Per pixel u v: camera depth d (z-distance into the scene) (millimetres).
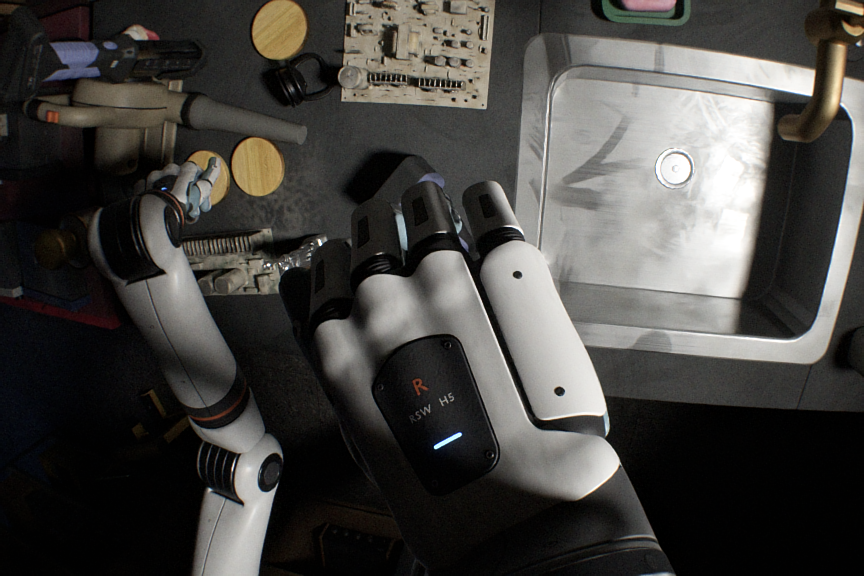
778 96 588
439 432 124
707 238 772
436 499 118
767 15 510
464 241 620
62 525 1820
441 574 112
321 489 2047
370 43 617
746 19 519
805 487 1561
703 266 787
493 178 648
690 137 729
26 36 333
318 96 640
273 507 1896
